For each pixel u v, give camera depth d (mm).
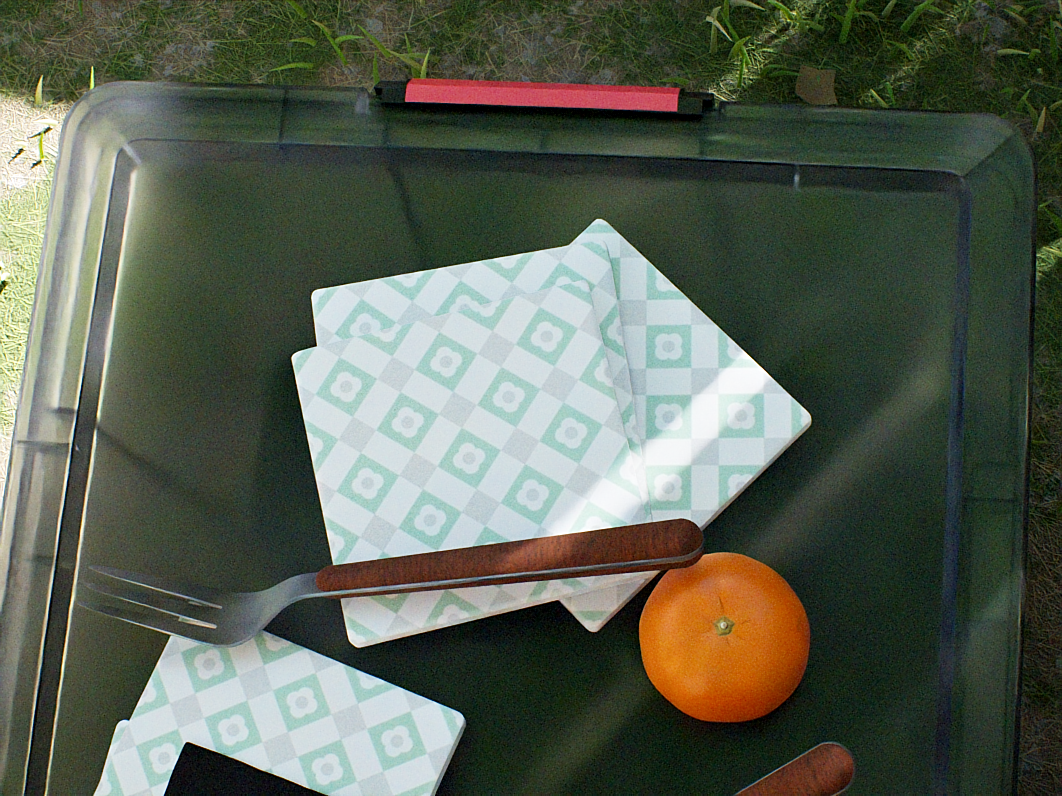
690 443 731
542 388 726
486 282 746
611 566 687
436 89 776
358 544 719
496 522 715
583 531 693
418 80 783
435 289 747
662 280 748
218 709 717
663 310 745
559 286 735
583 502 714
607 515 712
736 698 685
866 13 1057
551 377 727
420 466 723
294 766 709
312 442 730
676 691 691
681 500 727
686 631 687
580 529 712
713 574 692
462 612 709
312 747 710
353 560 717
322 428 731
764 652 683
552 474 718
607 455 717
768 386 734
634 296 748
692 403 735
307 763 708
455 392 729
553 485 717
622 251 752
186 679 722
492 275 746
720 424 732
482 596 709
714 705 688
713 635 686
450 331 735
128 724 719
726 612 687
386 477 724
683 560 682
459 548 701
